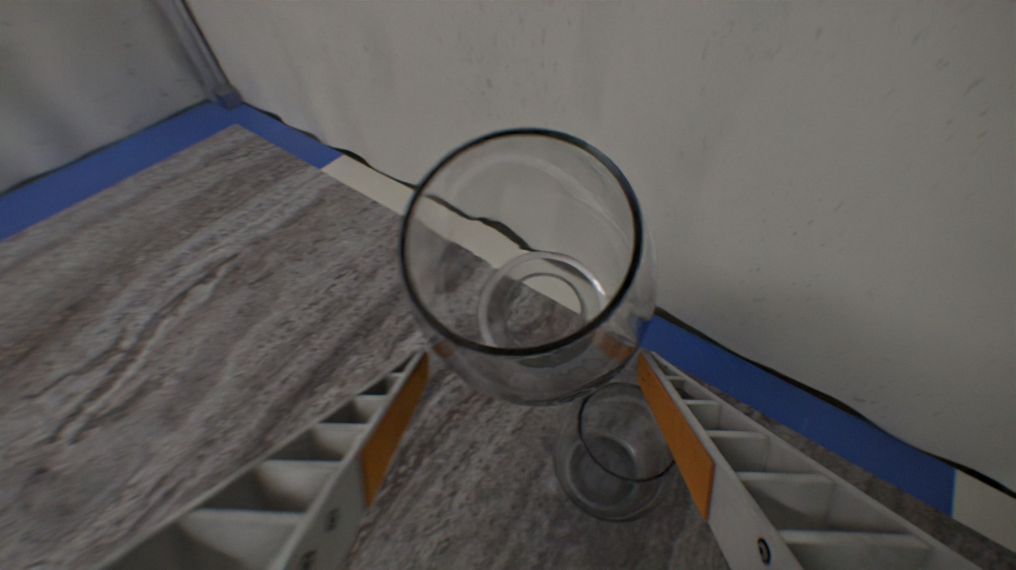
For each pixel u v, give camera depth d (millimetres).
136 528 336
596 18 304
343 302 470
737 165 313
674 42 277
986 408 308
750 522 73
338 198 579
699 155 321
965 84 212
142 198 585
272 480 88
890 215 269
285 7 505
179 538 74
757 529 70
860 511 76
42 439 380
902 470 356
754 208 324
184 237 536
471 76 403
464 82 412
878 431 376
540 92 371
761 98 276
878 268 296
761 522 70
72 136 634
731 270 372
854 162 263
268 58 601
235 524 73
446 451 369
